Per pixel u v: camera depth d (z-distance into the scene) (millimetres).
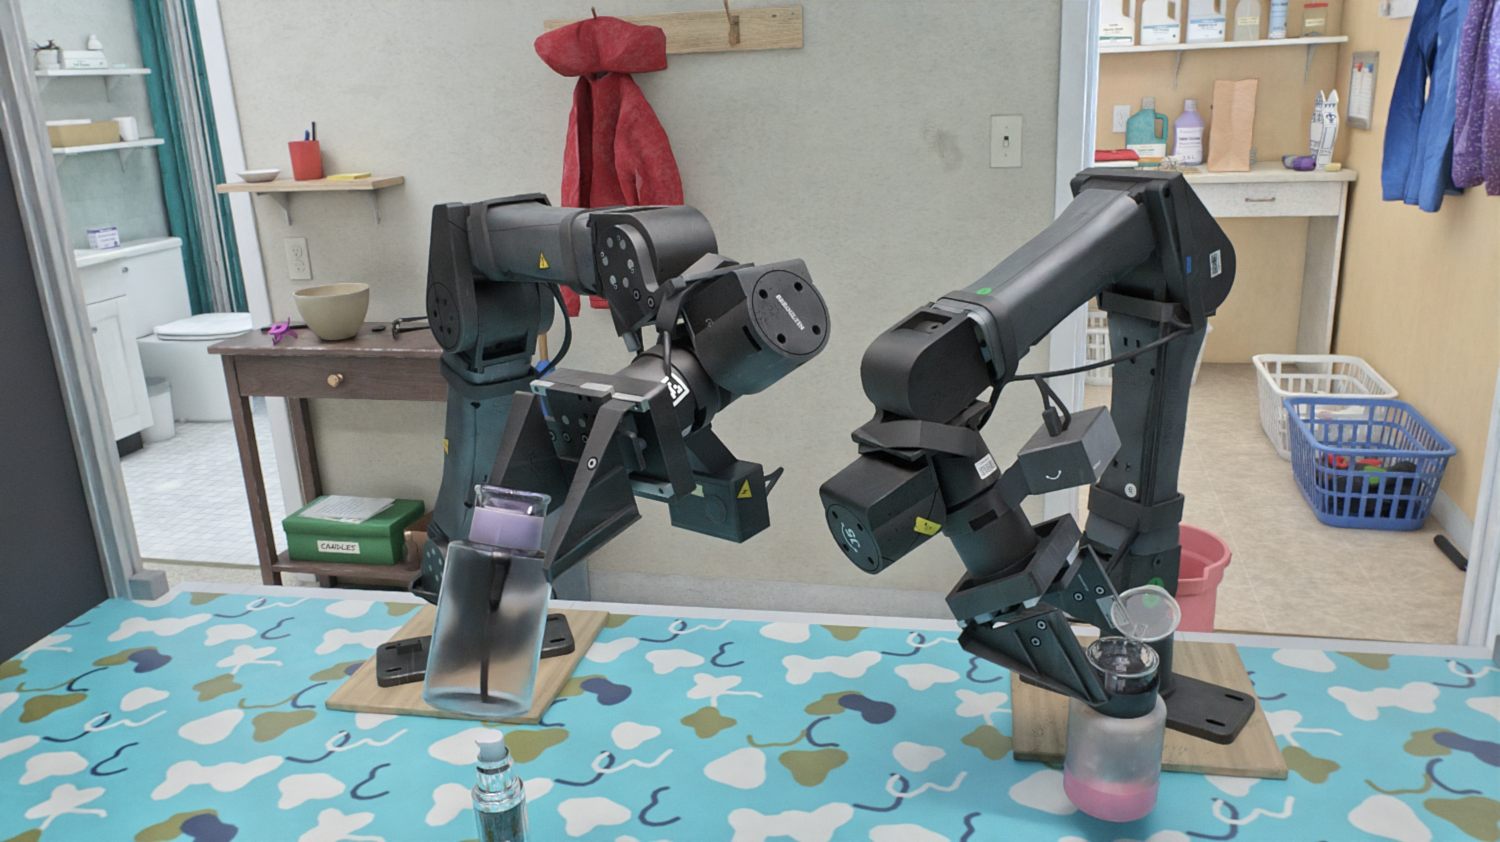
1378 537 3322
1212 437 4243
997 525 801
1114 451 775
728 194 2725
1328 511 3402
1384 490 3354
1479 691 1002
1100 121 5064
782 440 2881
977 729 980
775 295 670
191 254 5455
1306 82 4815
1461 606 2896
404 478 3183
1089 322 5335
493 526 624
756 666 1101
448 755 978
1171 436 909
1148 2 4726
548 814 893
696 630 1177
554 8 2691
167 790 947
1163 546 930
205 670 1142
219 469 4404
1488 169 2844
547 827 878
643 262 711
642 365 700
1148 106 4908
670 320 698
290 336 2919
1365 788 879
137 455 4624
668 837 860
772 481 795
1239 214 4562
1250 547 3295
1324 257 4690
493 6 2724
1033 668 796
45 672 1153
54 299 1215
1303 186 4477
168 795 940
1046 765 926
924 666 1086
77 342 1225
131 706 1081
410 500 3136
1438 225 3513
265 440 4745
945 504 808
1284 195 4503
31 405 1204
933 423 769
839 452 2854
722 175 2715
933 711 1010
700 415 717
